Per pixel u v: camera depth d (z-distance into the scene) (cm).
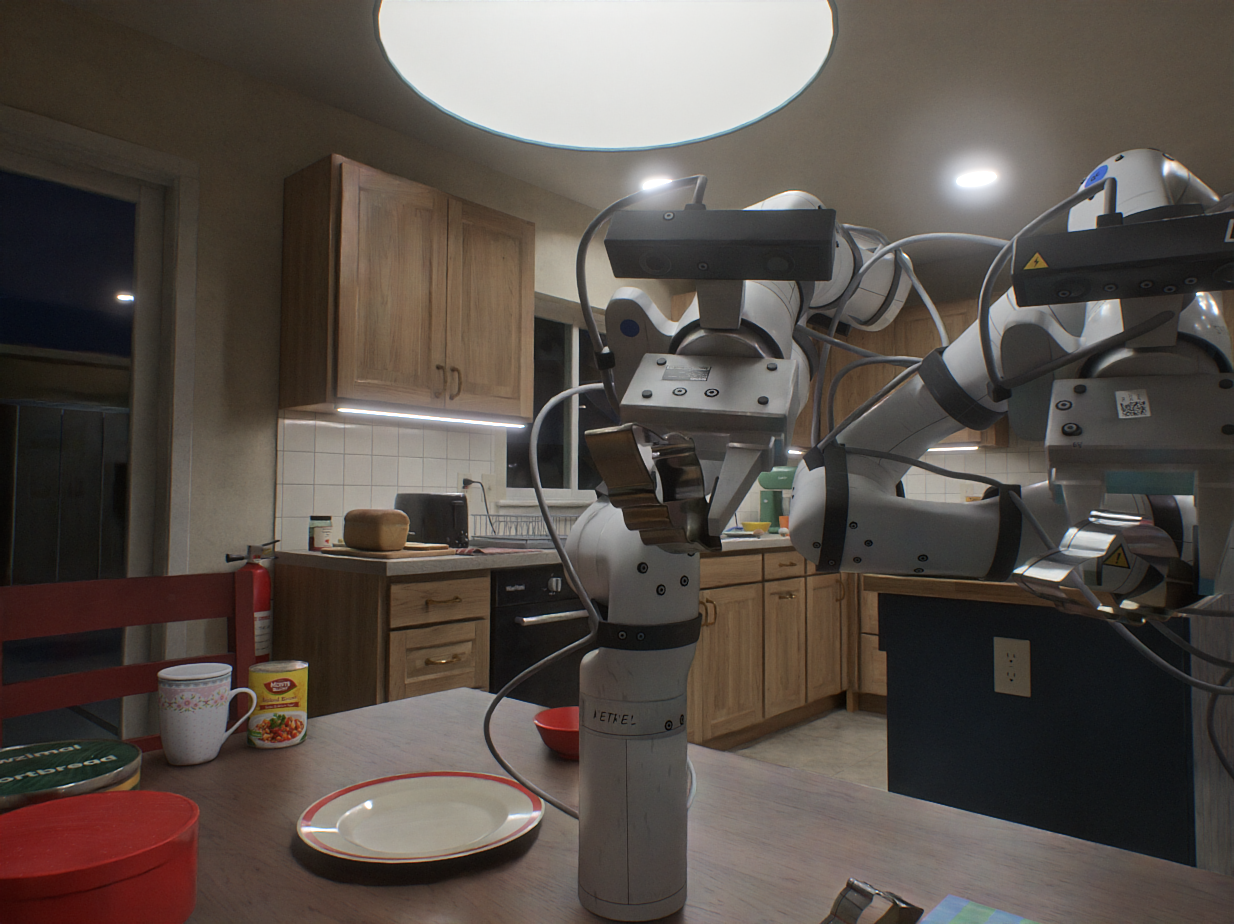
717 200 373.7
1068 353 46.2
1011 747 172.8
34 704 125.4
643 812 65.9
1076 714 165.1
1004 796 173.4
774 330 49.0
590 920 65.6
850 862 76.4
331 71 262.7
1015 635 173.2
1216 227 39.1
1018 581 37.4
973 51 249.0
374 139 298.2
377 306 259.9
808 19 68.7
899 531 68.1
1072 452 42.9
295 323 262.6
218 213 256.1
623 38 81.6
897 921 62.8
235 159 260.5
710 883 72.0
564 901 68.7
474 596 247.1
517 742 113.6
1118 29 237.1
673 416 45.2
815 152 321.7
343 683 235.4
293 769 101.8
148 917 61.1
